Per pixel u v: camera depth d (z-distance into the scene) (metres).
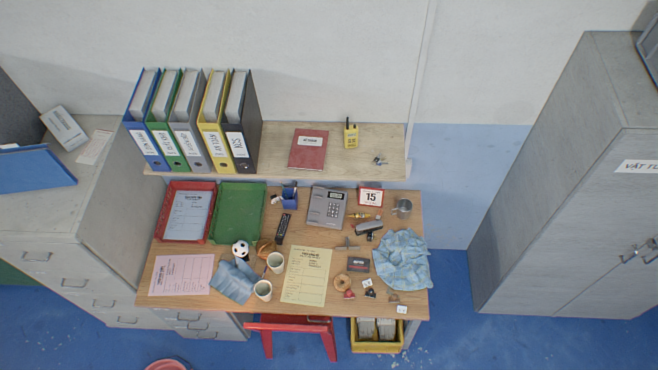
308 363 2.670
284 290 2.146
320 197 2.344
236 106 1.653
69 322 2.856
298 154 1.889
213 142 1.688
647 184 1.491
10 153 1.625
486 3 1.464
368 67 1.722
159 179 2.429
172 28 1.618
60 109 1.952
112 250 1.973
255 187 2.441
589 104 1.478
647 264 2.014
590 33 1.517
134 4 1.542
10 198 1.808
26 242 1.761
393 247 2.172
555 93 1.734
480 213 2.612
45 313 2.894
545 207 1.796
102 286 2.164
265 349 2.584
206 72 1.791
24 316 2.888
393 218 2.339
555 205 1.708
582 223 1.735
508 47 1.607
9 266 2.638
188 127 1.621
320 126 1.984
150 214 2.333
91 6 1.558
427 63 1.689
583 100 1.518
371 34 1.592
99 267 1.949
